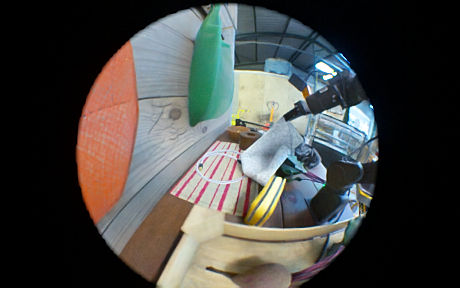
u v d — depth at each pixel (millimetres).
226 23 277
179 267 56
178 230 145
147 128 160
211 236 123
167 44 108
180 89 223
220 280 64
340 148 1452
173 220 162
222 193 242
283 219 171
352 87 55
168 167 246
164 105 190
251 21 1472
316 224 132
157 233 126
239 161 358
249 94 3907
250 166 299
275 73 3119
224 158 392
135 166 142
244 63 6129
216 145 497
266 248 113
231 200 223
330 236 86
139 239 97
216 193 241
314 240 97
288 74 3028
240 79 3649
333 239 75
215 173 311
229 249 117
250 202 218
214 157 396
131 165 132
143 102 132
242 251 113
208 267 88
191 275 65
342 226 73
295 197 221
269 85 3461
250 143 426
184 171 328
